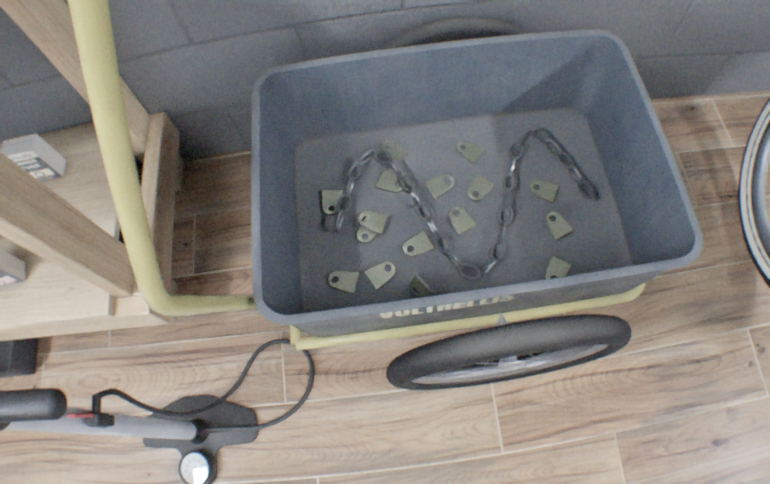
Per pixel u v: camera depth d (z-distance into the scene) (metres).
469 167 0.939
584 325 0.641
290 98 0.873
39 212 0.648
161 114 1.052
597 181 0.912
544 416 0.961
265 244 0.716
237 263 1.125
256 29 0.890
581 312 1.037
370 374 1.015
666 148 0.711
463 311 0.764
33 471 0.961
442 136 0.969
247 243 1.142
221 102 1.067
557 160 0.918
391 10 0.892
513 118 0.975
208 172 1.222
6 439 0.990
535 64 0.861
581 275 0.647
